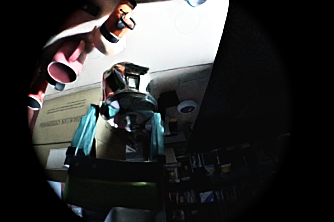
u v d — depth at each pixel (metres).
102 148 0.381
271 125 2.364
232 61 1.351
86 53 0.338
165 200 2.114
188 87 0.538
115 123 0.187
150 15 0.276
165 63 0.411
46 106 0.458
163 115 0.613
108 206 0.096
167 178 2.352
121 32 0.185
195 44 0.360
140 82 0.191
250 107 1.497
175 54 0.385
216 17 0.290
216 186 2.101
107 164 0.118
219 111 2.482
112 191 0.104
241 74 1.549
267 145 2.204
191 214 2.103
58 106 0.445
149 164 0.130
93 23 0.270
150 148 0.176
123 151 0.552
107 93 0.176
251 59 1.337
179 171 2.411
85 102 0.433
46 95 0.463
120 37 0.196
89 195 0.096
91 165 0.113
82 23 0.263
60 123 0.400
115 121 0.183
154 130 0.171
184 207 2.048
